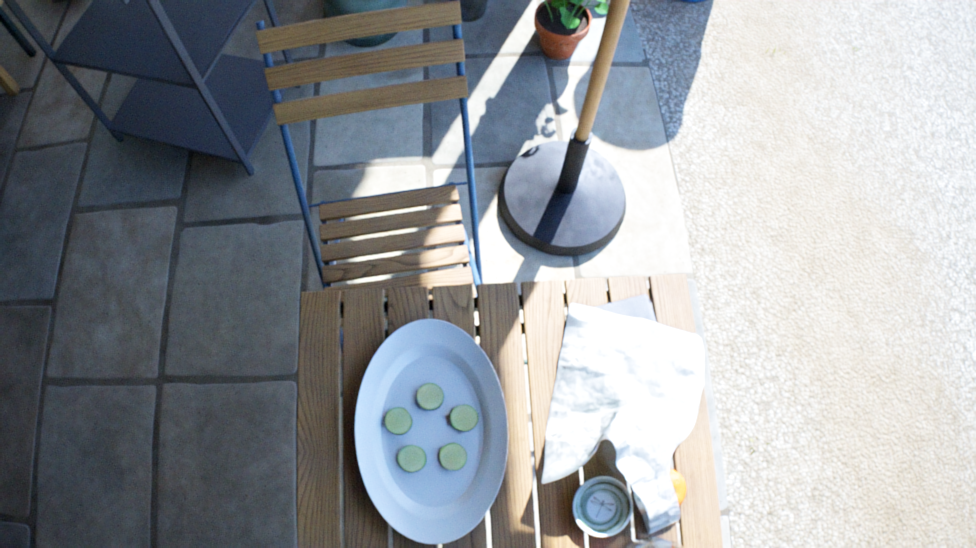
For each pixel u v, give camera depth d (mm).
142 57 1530
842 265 1841
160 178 1955
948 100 2126
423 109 2046
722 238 1874
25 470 1586
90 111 2073
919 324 1764
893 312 1780
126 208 1916
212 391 1694
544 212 1828
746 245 1865
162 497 1578
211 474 1607
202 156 1984
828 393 1687
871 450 1618
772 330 1762
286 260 1844
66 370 1708
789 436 1643
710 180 1952
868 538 1521
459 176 1949
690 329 1018
